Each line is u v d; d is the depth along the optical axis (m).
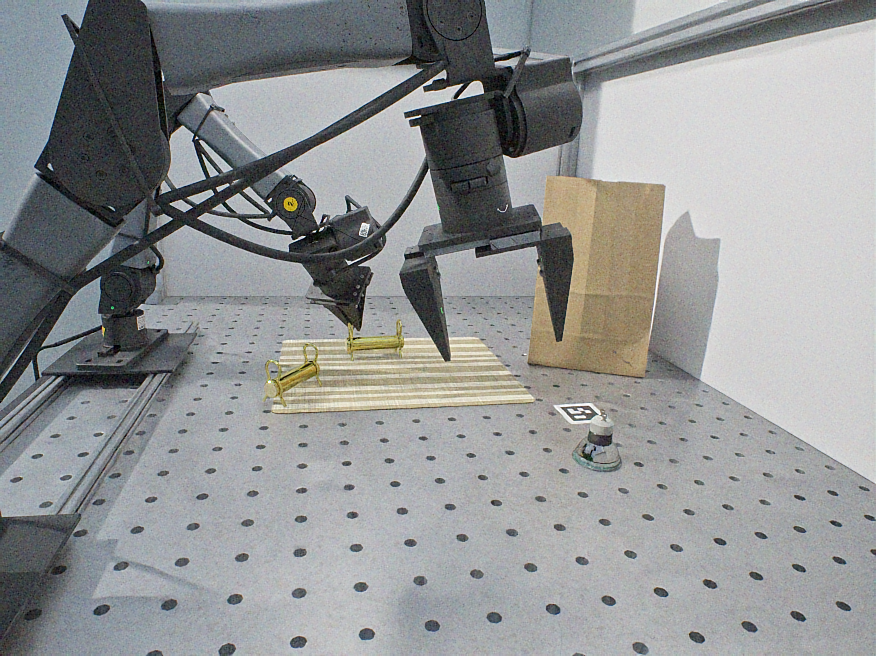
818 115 0.735
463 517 0.566
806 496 0.630
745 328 0.879
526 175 1.470
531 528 0.554
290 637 0.408
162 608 0.430
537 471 0.661
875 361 0.662
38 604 0.416
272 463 0.645
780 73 0.796
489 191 0.437
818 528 0.570
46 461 0.614
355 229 0.844
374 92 1.329
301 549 0.506
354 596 0.453
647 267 0.939
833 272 0.720
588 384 0.942
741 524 0.573
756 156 0.848
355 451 0.684
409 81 0.384
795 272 0.781
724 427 0.803
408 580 0.474
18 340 0.352
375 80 1.321
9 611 0.376
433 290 0.468
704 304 0.975
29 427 0.686
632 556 0.527
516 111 0.432
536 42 1.856
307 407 0.793
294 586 0.459
